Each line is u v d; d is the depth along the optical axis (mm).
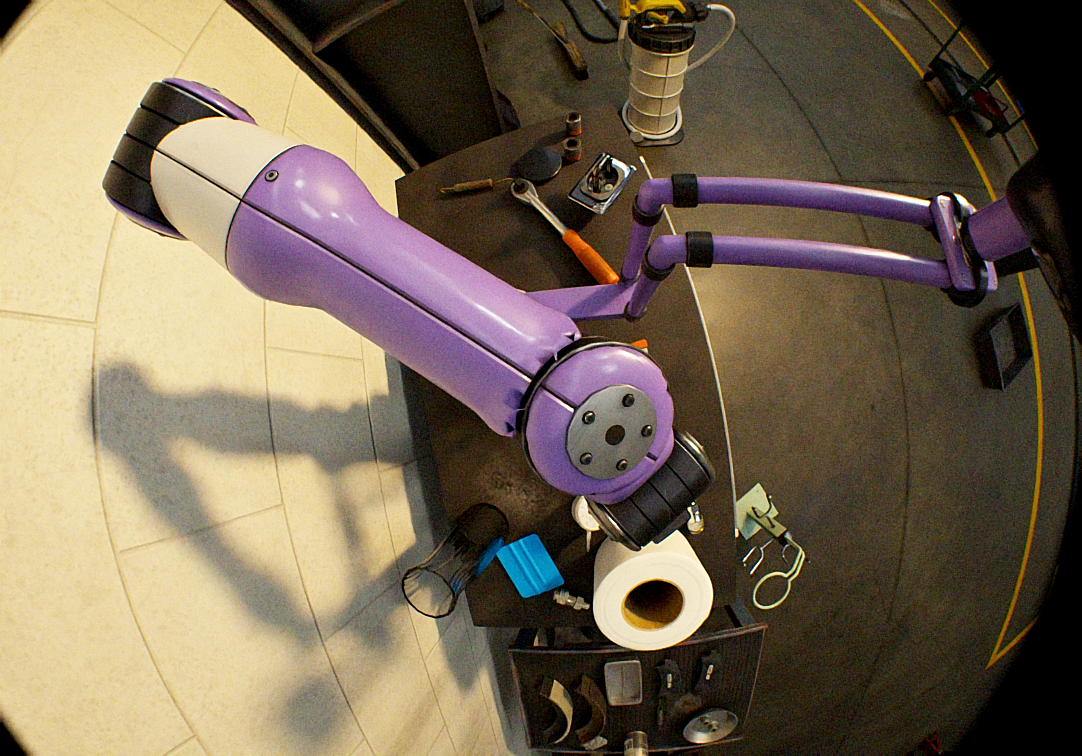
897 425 883
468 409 511
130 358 193
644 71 928
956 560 593
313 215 75
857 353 986
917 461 815
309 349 430
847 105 892
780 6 937
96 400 158
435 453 526
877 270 109
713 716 471
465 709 565
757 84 1098
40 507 94
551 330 85
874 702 641
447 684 538
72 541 112
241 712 182
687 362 413
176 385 237
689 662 525
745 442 1172
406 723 388
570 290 379
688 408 410
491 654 772
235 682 195
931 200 79
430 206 549
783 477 1100
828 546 982
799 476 1073
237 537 267
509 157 505
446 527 714
